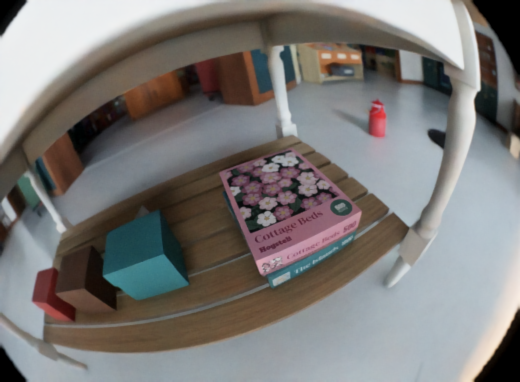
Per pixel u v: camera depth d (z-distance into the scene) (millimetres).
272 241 298
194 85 5452
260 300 325
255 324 289
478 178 554
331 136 1193
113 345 245
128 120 3808
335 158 998
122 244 332
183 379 333
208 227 493
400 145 986
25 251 892
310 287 324
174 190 652
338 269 336
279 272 310
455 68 92
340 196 338
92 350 217
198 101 2922
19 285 522
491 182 466
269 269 301
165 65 510
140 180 1256
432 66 2229
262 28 519
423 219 271
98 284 308
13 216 1708
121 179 1361
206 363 382
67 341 209
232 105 2200
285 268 313
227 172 469
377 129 1062
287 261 305
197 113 2272
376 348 307
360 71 2561
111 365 325
